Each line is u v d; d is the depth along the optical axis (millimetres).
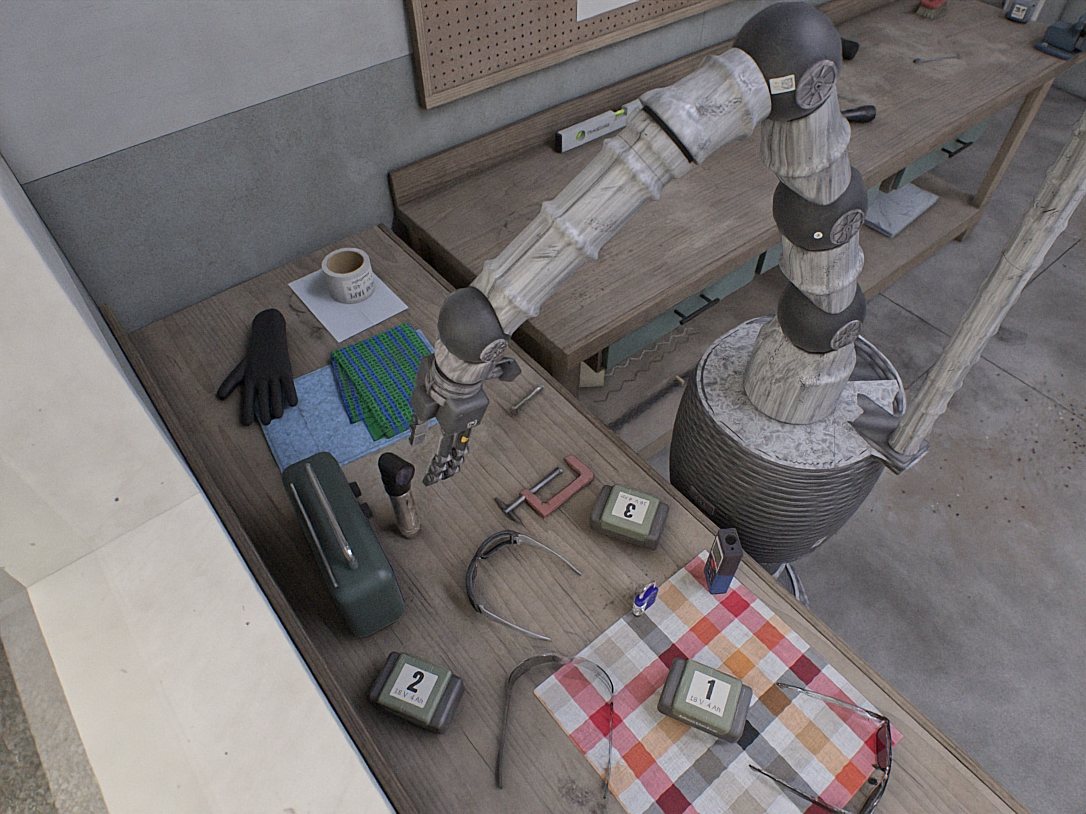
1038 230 791
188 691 592
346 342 1445
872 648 1938
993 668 1902
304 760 559
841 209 828
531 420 1318
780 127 743
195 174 1400
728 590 1101
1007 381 2585
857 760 942
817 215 835
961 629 1973
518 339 1674
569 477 1237
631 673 1017
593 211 696
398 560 1131
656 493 1217
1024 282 847
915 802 910
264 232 1579
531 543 1134
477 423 879
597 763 939
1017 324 2784
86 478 623
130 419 616
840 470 1118
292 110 1450
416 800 909
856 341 1276
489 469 1246
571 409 1336
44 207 1257
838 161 776
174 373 1387
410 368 1367
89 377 567
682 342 2444
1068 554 2126
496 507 1197
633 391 2300
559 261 716
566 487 1210
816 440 1139
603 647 1041
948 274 2979
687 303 1696
